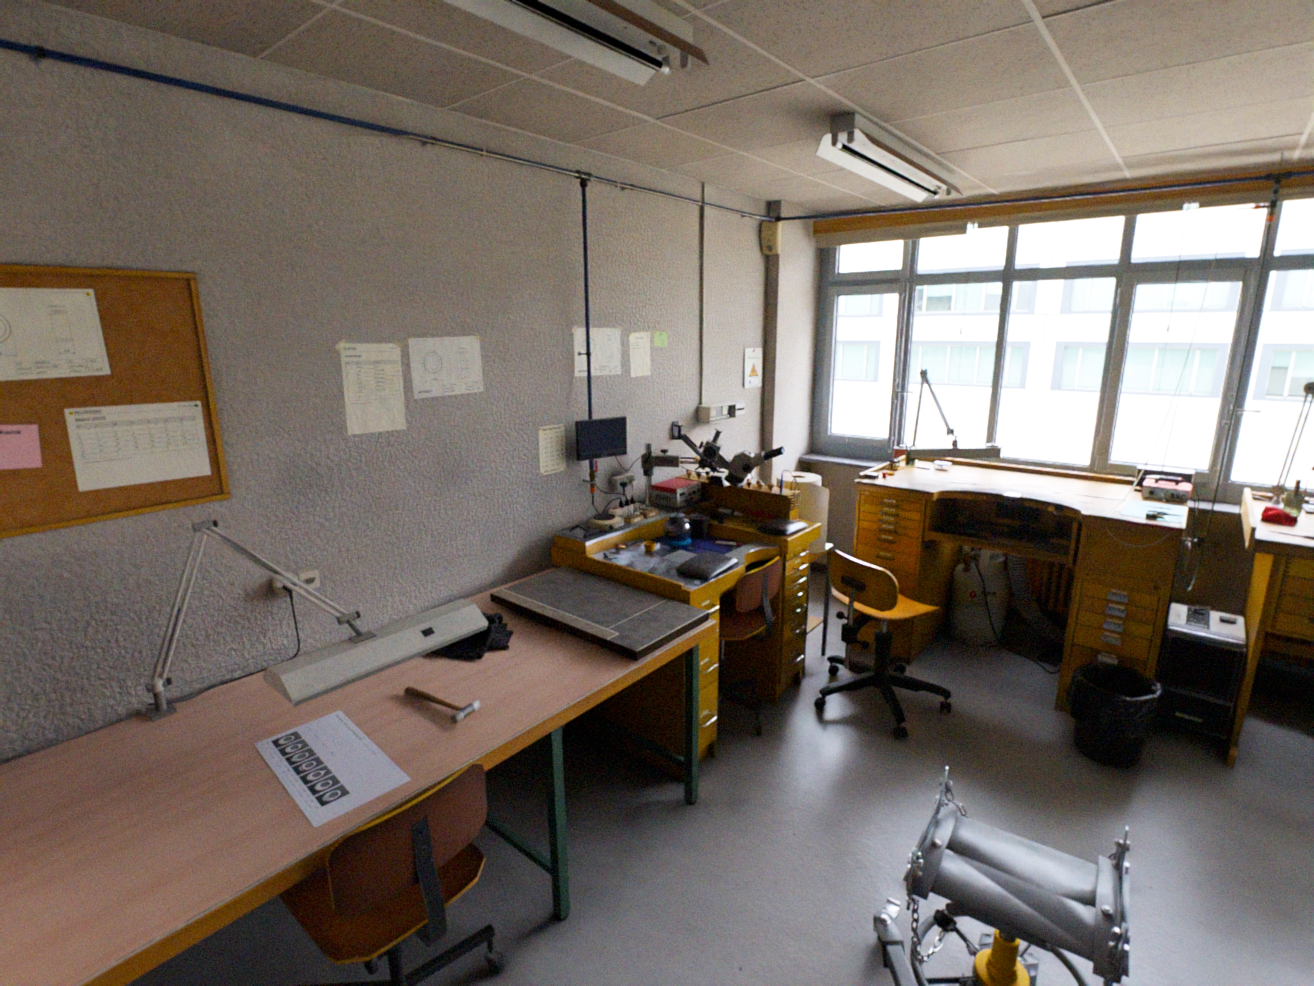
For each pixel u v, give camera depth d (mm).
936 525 3480
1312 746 2821
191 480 1848
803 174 3246
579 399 2968
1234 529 3351
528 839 2358
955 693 3284
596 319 2977
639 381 3261
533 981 1835
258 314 1928
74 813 1416
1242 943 1915
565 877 2002
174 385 1785
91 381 1648
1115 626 2889
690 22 1641
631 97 2167
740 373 3945
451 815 1476
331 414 2134
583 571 2795
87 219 1605
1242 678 2739
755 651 3208
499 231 2519
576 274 2847
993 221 3635
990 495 3273
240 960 1895
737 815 2469
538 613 2335
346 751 1631
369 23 1619
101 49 1576
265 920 2027
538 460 2835
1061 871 1262
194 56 1719
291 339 2008
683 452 3623
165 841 1339
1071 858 1293
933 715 3098
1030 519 3536
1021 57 1847
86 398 1645
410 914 1501
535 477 2836
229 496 1923
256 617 2046
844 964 1877
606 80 2015
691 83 2046
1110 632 2921
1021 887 1227
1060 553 3090
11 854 1301
